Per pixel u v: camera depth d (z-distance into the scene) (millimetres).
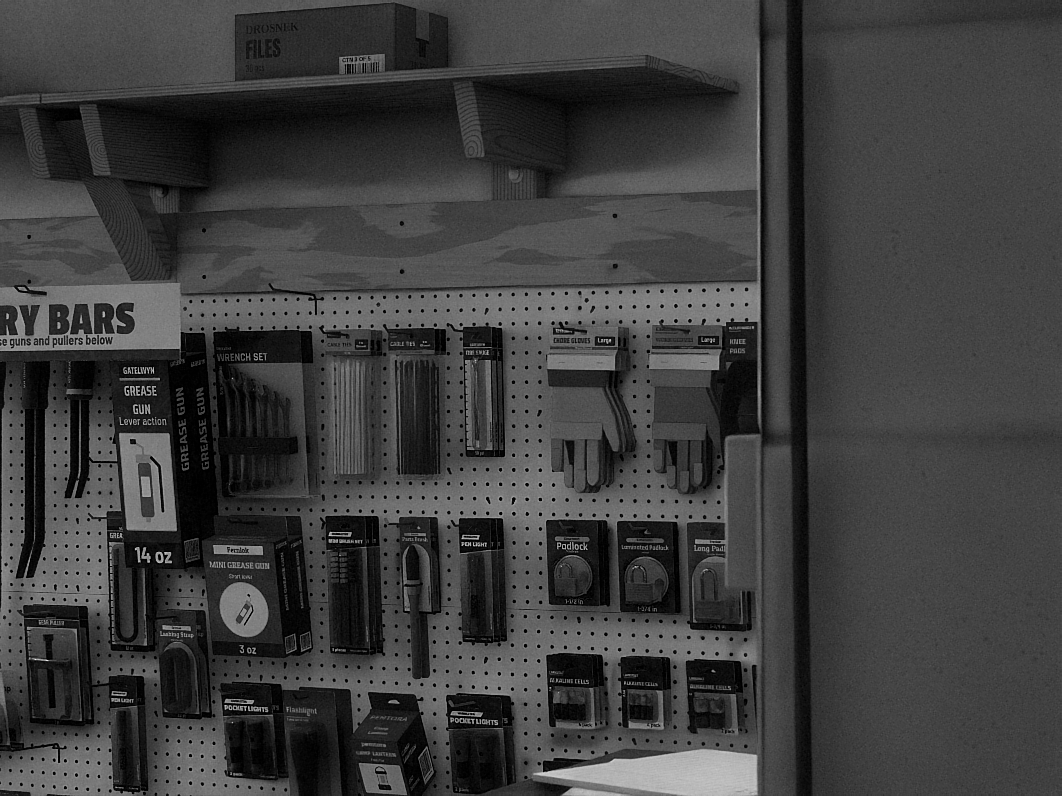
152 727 4851
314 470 4681
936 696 1282
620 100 4499
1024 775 1263
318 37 4500
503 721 4506
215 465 4848
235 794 4774
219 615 4641
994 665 1269
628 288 4439
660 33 4467
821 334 1307
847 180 1301
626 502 4441
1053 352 1257
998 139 1268
